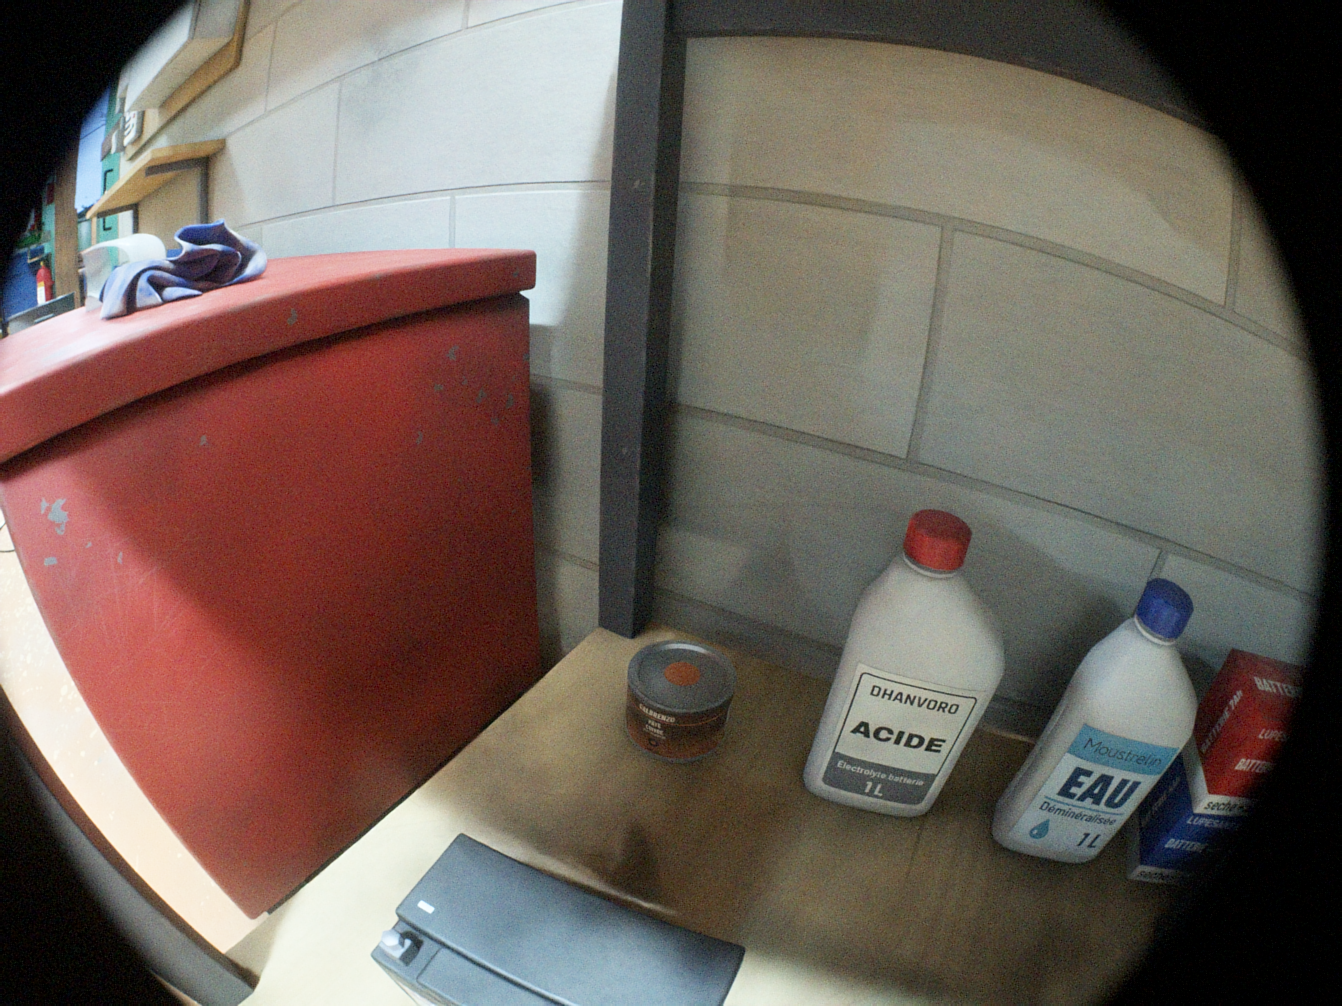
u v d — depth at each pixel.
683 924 0.332
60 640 0.213
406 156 0.603
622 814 0.416
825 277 0.451
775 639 0.605
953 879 0.347
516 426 0.567
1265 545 0.309
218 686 0.330
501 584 0.610
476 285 0.462
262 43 0.658
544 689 0.532
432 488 0.490
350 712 0.455
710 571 0.613
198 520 0.301
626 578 0.576
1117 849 0.334
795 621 0.585
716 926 0.330
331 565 0.411
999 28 0.254
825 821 0.410
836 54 0.365
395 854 0.358
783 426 0.519
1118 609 0.411
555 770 0.450
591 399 0.606
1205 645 0.366
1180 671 0.264
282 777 0.392
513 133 0.529
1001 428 0.423
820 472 0.517
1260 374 0.276
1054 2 0.220
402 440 0.446
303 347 0.347
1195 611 0.367
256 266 0.396
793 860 0.379
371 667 0.469
